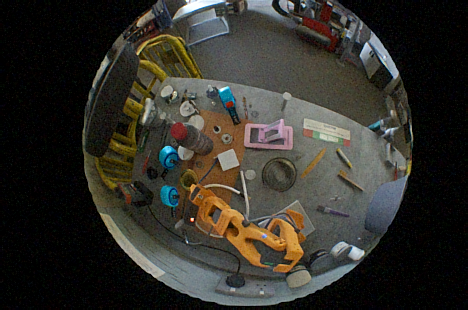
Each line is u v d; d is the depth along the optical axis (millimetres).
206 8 1003
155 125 436
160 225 384
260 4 2122
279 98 461
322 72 1496
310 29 1265
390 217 108
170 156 386
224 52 1639
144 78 1699
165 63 879
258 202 395
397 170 342
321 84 1455
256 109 456
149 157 445
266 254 139
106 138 295
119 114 339
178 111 475
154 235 318
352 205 360
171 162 397
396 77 551
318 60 1546
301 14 1175
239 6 1633
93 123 177
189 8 1023
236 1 1522
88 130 144
